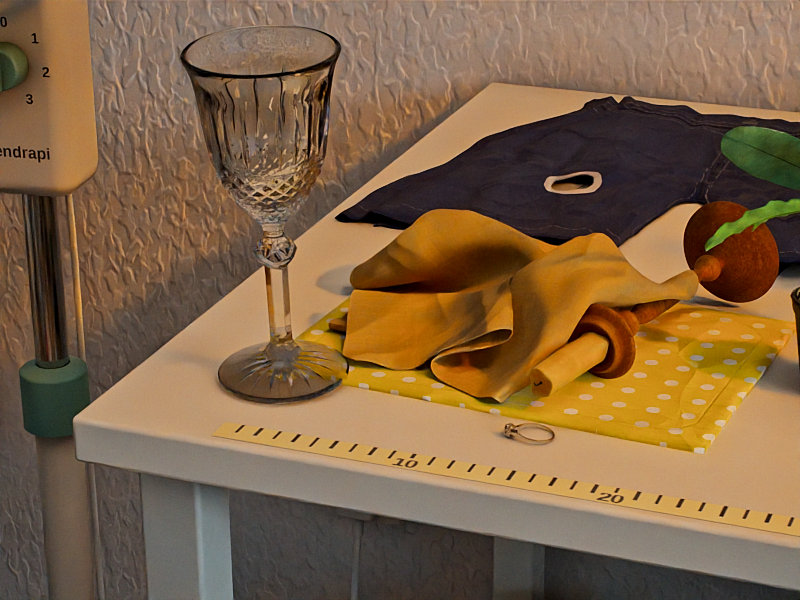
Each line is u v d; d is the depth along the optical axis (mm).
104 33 1671
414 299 1081
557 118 1434
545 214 1254
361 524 1680
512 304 1037
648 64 1505
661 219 1253
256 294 1144
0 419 1862
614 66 1516
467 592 1737
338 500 953
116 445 991
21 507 1890
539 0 1519
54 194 1415
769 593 1627
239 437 972
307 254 1202
